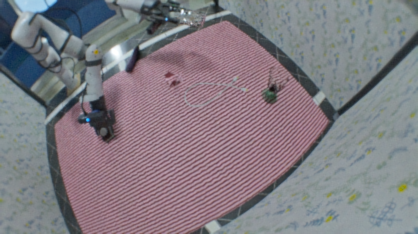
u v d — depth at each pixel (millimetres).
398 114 129
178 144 596
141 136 610
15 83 388
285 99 666
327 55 540
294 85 698
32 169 378
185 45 815
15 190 216
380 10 188
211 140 601
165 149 588
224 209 490
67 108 681
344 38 404
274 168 546
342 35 405
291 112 639
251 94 678
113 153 578
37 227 225
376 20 224
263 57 772
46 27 244
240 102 664
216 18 931
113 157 570
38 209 289
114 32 1468
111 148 587
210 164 563
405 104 117
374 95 307
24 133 407
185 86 702
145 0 435
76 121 643
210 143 596
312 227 151
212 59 765
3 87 288
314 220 164
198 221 472
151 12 461
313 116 628
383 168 104
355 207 107
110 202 487
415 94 93
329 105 650
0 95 263
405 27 132
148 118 643
